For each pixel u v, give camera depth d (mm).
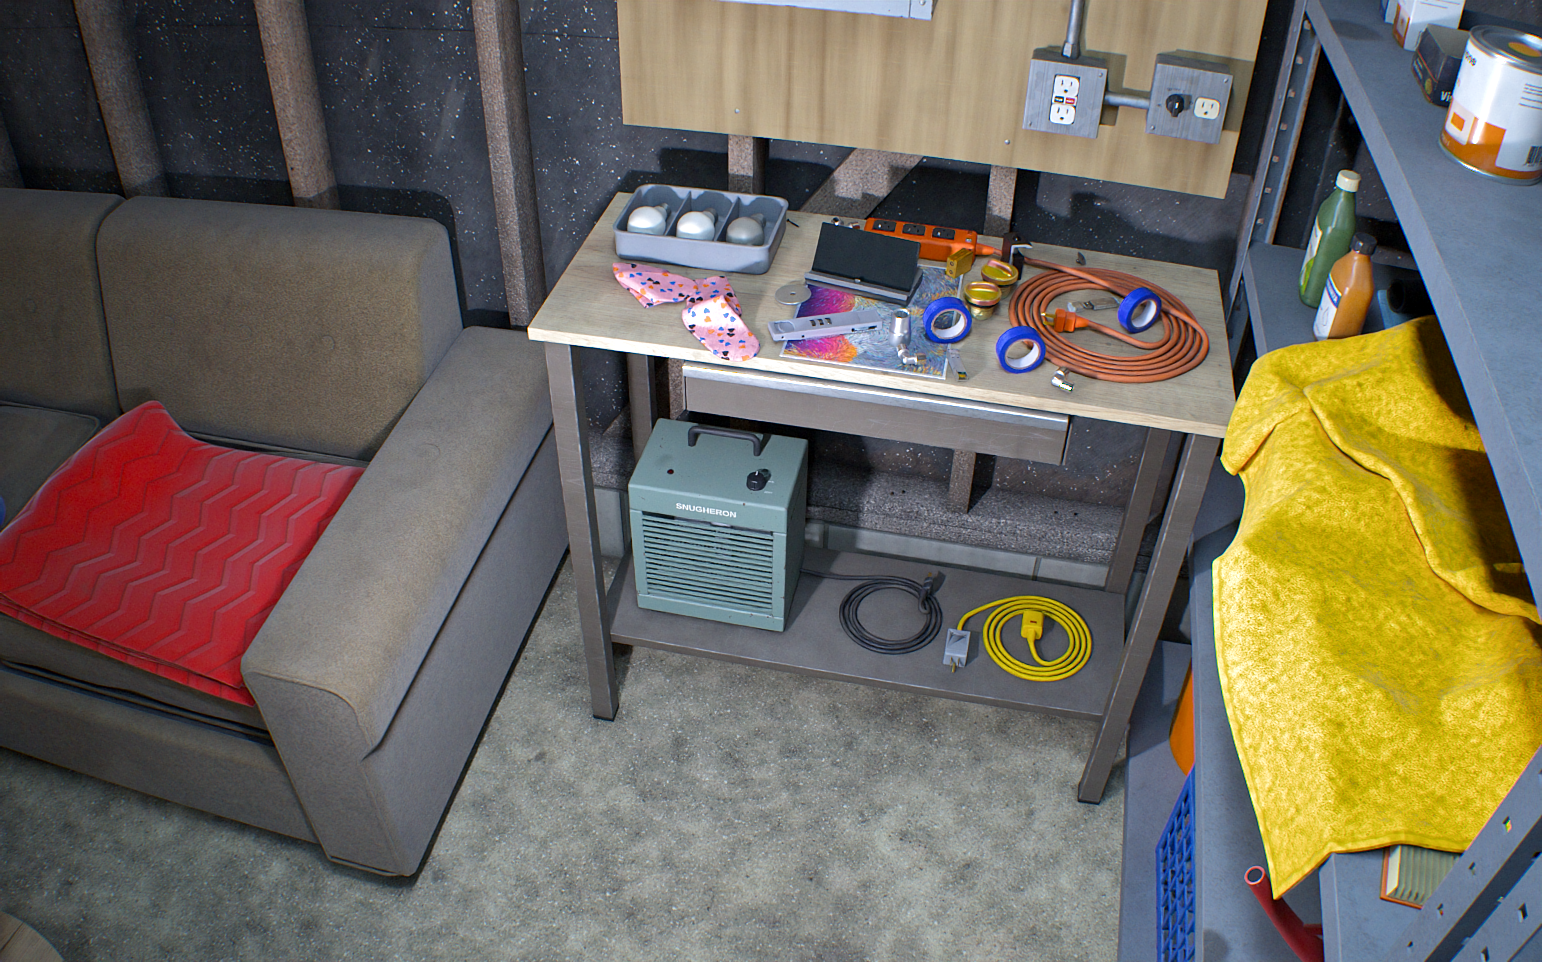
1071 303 1721
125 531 1911
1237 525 1845
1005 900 1969
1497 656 1072
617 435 2423
